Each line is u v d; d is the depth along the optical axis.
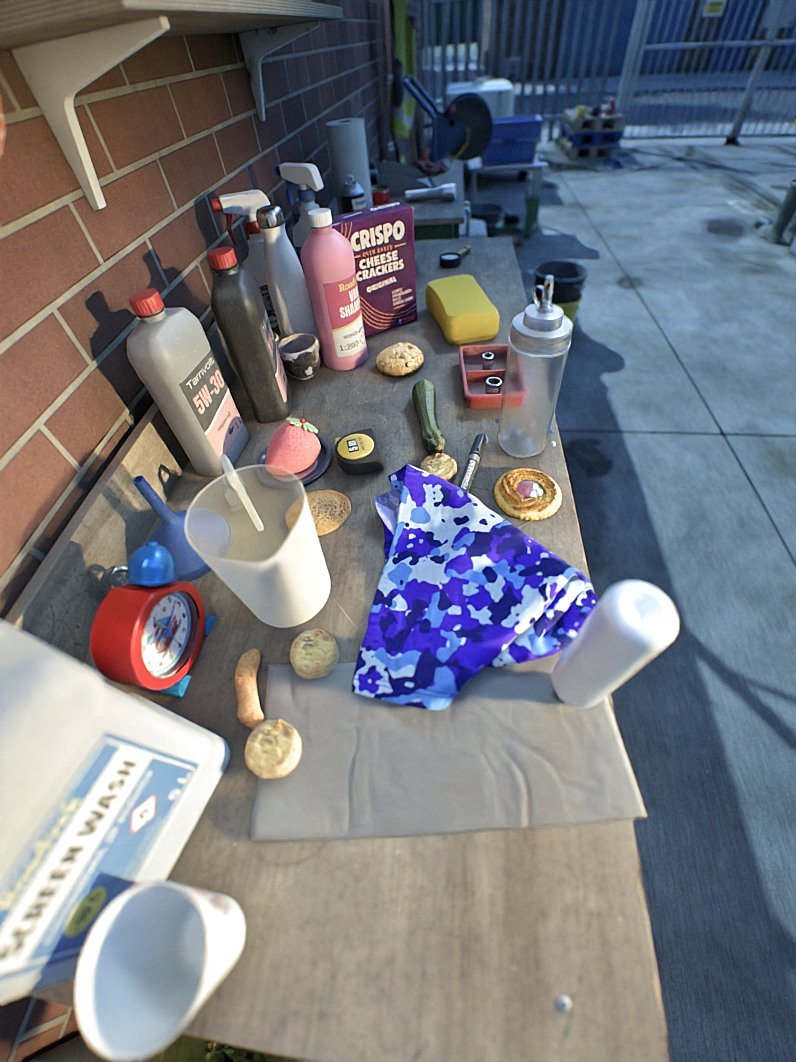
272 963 0.298
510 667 0.421
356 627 0.465
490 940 0.297
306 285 0.724
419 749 0.383
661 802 1.027
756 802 1.003
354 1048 0.267
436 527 0.520
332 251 0.619
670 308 2.544
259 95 0.842
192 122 0.651
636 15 4.492
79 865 0.246
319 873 0.331
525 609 0.428
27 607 0.395
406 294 0.818
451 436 0.642
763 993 0.797
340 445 0.598
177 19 0.391
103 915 0.246
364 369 0.776
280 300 0.715
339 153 1.119
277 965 0.297
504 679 0.415
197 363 0.530
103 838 0.261
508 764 0.369
